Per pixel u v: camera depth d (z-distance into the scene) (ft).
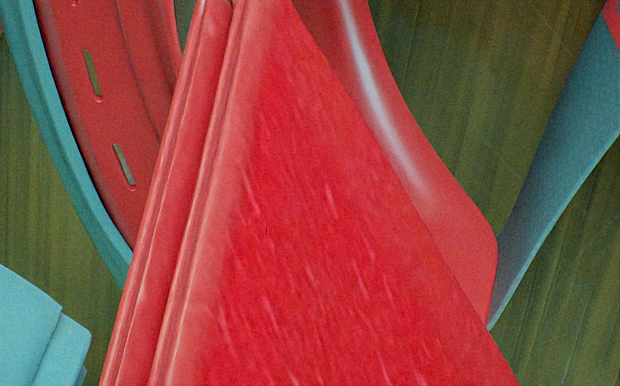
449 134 0.901
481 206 0.913
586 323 0.910
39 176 1.110
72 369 0.446
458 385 0.585
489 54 0.862
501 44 0.855
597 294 0.897
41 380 0.439
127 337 0.459
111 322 1.141
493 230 0.916
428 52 0.883
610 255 0.880
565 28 0.830
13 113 1.094
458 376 0.587
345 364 0.518
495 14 0.849
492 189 0.903
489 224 0.915
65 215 1.114
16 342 0.439
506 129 0.879
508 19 0.846
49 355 0.445
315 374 0.498
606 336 0.907
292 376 0.485
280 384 0.478
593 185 0.865
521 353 0.947
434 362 0.573
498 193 0.902
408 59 0.893
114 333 0.465
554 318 0.921
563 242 0.893
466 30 0.863
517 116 0.871
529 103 0.863
